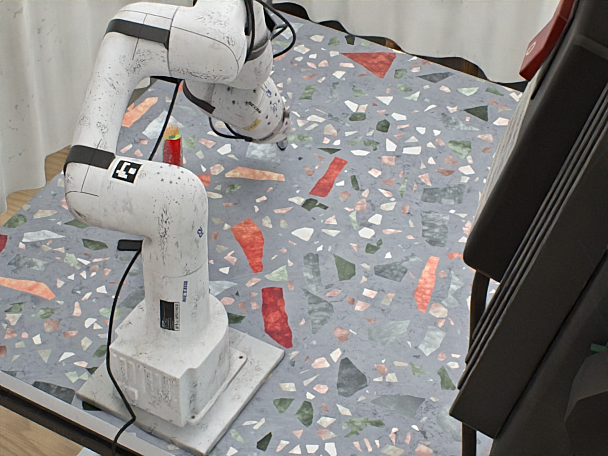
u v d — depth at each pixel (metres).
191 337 1.848
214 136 2.316
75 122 2.282
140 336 1.861
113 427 1.871
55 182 2.230
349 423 1.874
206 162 2.267
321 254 2.112
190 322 1.834
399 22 2.484
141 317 1.886
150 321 1.850
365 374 1.937
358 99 2.390
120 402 1.885
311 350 1.969
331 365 1.949
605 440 0.486
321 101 2.386
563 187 0.531
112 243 2.127
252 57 1.963
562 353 0.524
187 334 1.842
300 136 2.317
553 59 0.571
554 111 0.552
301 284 2.065
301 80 2.429
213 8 1.844
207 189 2.219
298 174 2.246
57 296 2.045
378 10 2.498
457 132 2.326
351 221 2.165
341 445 1.847
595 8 0.548
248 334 1.991
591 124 0.530
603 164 0.488
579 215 0.502
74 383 1.923
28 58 2.104
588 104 0.546
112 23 1.850
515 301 0.530
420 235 2.143
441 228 2.155
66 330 1.996
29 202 2.195
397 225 2.159
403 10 2.462
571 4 0.572
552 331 0.532
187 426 1.856
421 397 1.907
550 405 0.538
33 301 2.037
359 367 1.947
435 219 2.169
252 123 2.071
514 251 0.592
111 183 1.751
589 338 0.516
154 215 1.744
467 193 2.214
